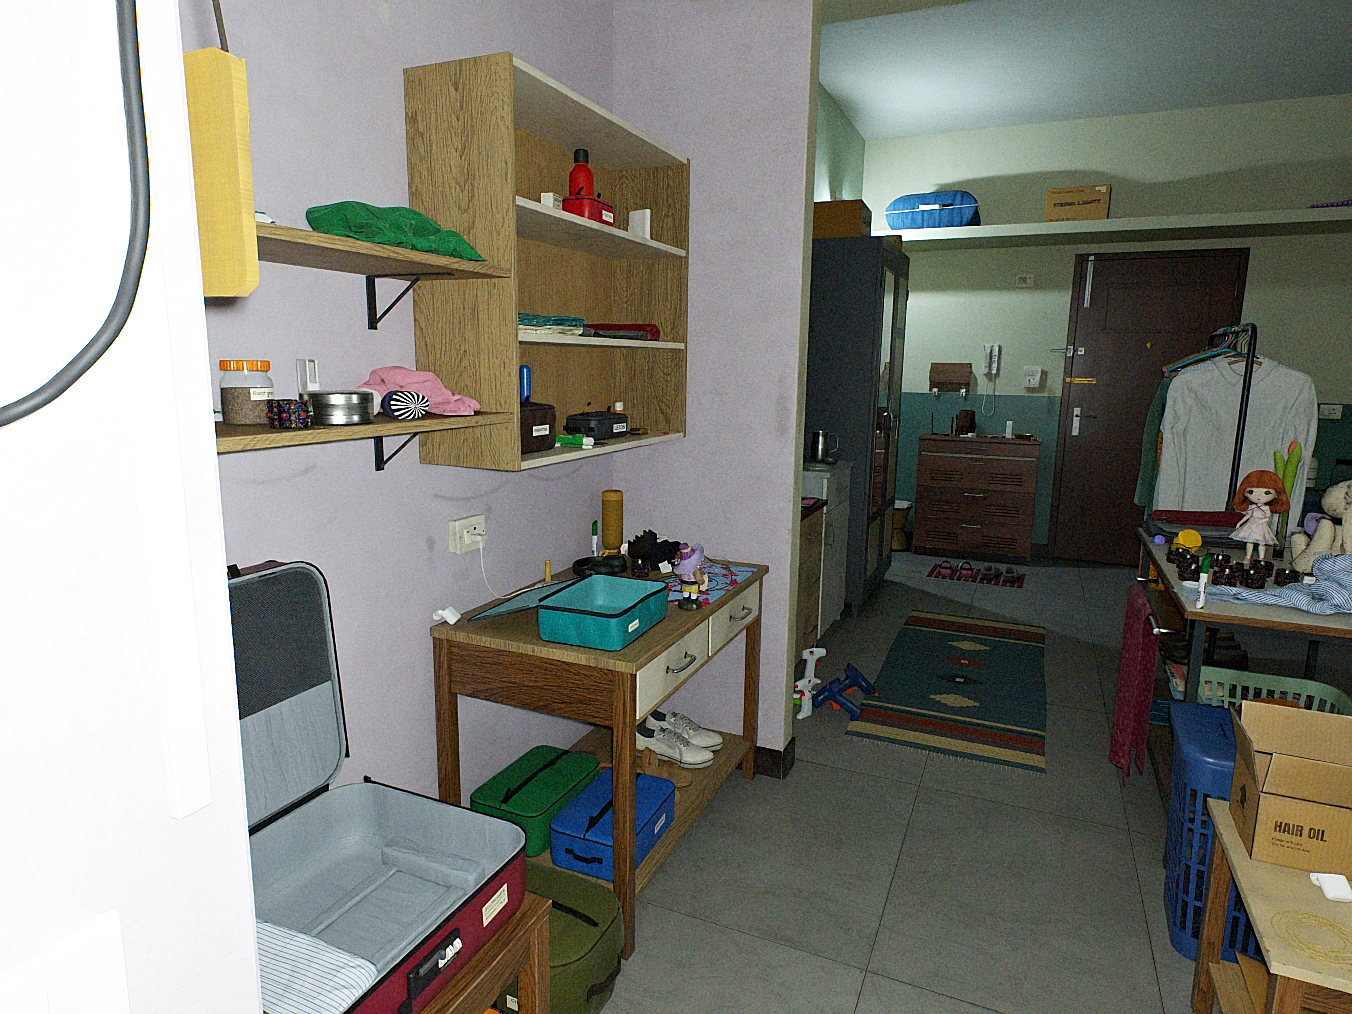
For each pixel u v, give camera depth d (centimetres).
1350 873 142.8
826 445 412.8
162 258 48.7
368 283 169.0
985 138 557.8
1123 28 389.8
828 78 462.6
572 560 256.0
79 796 48.0
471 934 122.8
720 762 250.6
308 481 159.8
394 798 151.1
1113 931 198.1
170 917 54.0
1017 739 297.9
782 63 233.2
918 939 194.2
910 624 427.8
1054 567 555.1
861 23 387.5
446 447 184.1
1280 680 257.3
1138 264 532.7
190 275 51.6
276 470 152.9
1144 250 530.3
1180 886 188.6
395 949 126.8
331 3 155.7
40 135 43.4
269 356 149.5
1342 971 121.7
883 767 276.6
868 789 262.2
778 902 206.7
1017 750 289.4
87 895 49.0
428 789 201.0
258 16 142.0
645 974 181.9
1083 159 536.4
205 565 54.2
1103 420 554.6
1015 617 443.6
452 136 170.9
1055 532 577.5
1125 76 453.9
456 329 178.0
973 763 280.3
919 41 408.2
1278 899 137.9
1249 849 149.4
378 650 181.2
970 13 375.1
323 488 163.4
